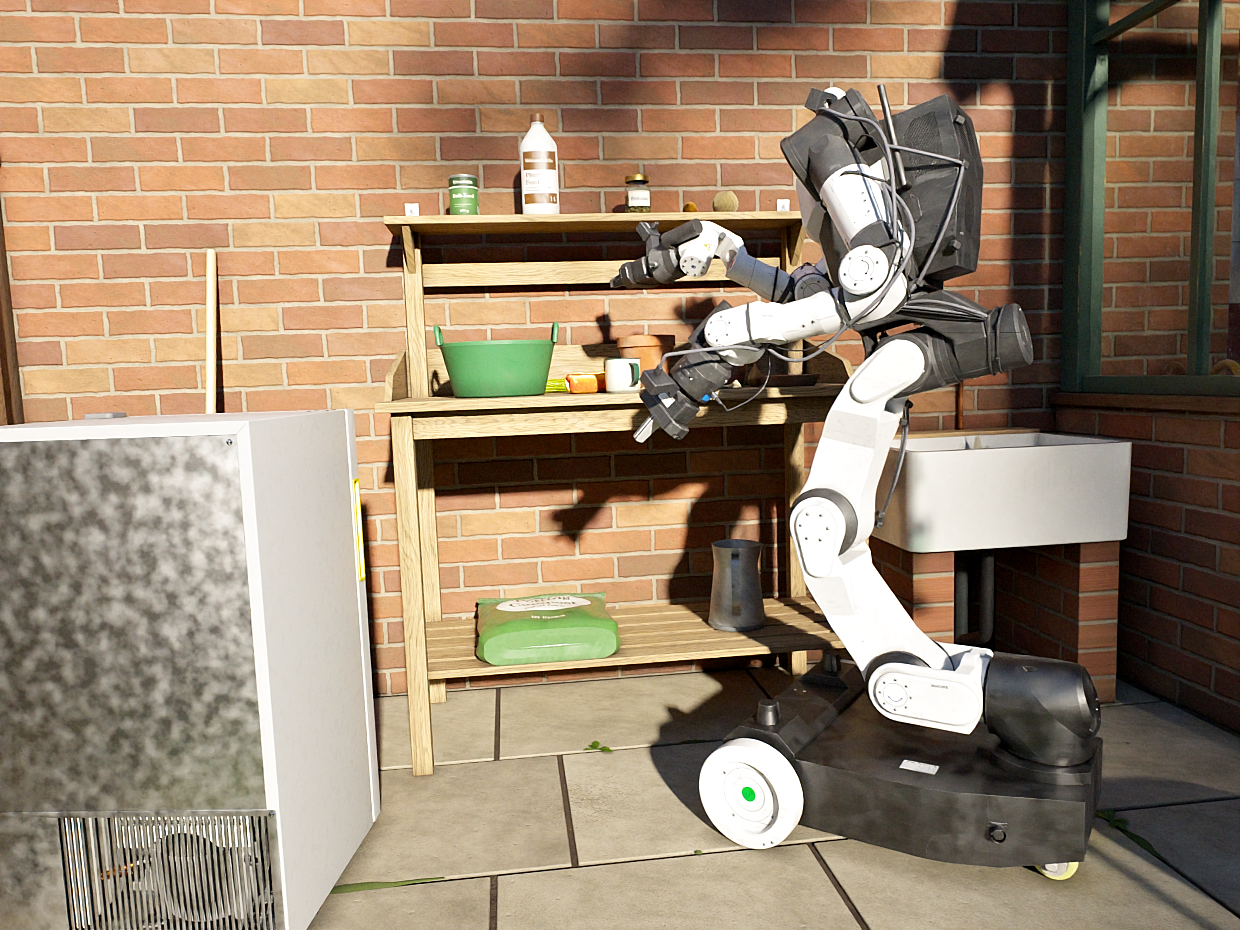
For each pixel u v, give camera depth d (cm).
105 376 236.4
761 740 169.6
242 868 136.8
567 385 214.8
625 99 246.3
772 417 205.9
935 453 213.5
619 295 251.7
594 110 245.6
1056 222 266.1
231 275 237.9
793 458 253.5
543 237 247.3
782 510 264.4
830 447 173.8
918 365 159.2
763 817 166.0
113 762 136.1
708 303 255.2
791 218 234.2
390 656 253.9
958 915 144.5
